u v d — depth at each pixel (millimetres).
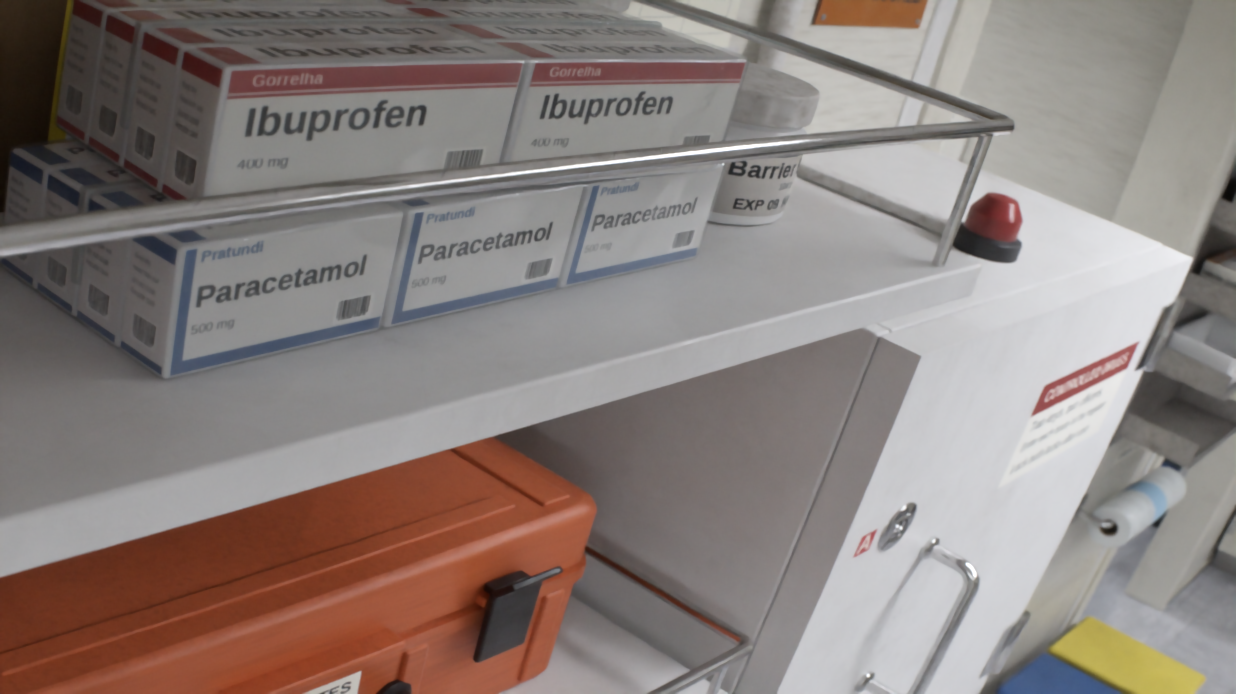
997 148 2229
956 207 585
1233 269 2095
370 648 597
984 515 905
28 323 378
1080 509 2299
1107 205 2129
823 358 719
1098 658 2556
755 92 559
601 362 434
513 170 365
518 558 664
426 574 615
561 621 731
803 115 577
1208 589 3893
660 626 829
